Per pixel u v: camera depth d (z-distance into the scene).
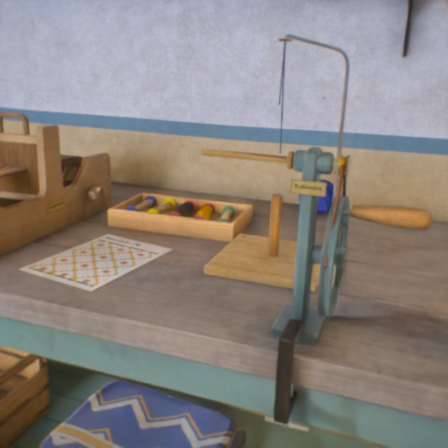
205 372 0.714
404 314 0.722
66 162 1.169
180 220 1.006
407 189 1.177
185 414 1.201
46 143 0.957
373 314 0.719
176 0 1.248
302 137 1.229
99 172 1.134
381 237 1.038
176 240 0.986
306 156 0.593
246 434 1.343
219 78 1.262
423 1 1.070
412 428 0.629
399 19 1.094
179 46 1.276
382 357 0.614
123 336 0.693
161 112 1.339
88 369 1.658
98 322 0.702
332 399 0.657
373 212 0.589
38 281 0.791
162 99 1.329
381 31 1.112
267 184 1.289
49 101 1.447
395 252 0.958
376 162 1.185
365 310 0.729
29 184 1.013
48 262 0.861
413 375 0.581
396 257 0.933
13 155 1.008
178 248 0.945
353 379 0.592
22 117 0.974
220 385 0.711
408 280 0.835
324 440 1.331
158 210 1.071
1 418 1.242
